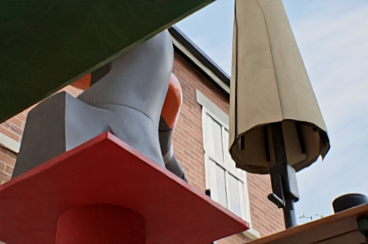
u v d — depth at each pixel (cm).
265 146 202.4
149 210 86.5
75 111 87.4
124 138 88.4
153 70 100.9
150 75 100.0
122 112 92.4
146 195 82.9
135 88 96.7
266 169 199.3
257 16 208.3
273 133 189.8
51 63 29.6
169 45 107.2
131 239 83.3
